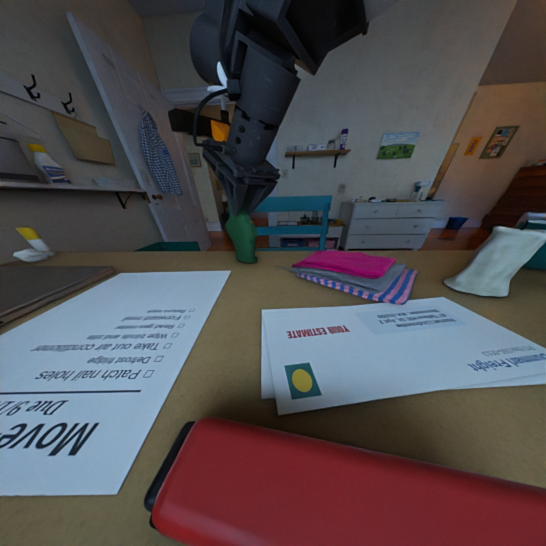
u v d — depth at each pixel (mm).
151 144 1337
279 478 59
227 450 68
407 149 1829
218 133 246
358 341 160
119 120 1129
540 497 50
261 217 6138
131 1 1321
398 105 1653
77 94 996
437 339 160
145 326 189
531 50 1880
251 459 65
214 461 65
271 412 112
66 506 79
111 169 1196
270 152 1918
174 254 435
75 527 74
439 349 150
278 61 150
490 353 145
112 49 1089
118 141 1246
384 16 1366
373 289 230
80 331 184
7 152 651
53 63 892
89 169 1059
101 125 1129
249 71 158
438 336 163
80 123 979
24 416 112
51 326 192
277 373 133
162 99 1568
